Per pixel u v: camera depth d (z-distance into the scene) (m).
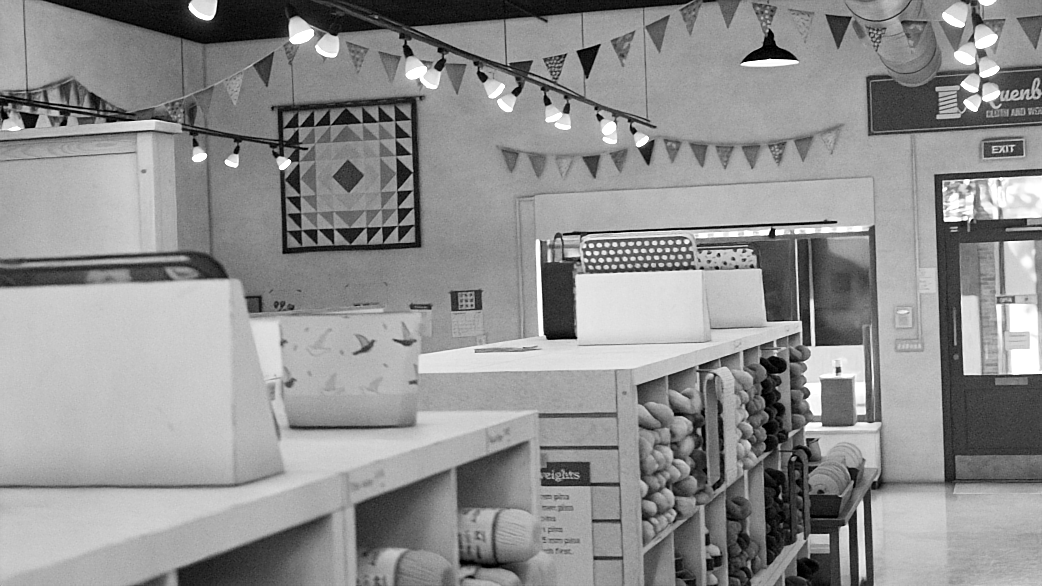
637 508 3.462
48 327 1.680
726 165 14.598
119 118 11.664
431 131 15.393
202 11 6.257
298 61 15.751
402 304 15.502
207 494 1.569
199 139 15.889
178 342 1.639
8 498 1.595
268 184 15.859
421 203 15.433
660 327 4.654
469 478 2.416
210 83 16.010
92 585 1.250
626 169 14.887
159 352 1.644
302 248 15.716
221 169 15.993
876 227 14.286
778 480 5.351
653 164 14.818
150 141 5.859
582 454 3.482
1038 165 13.908
